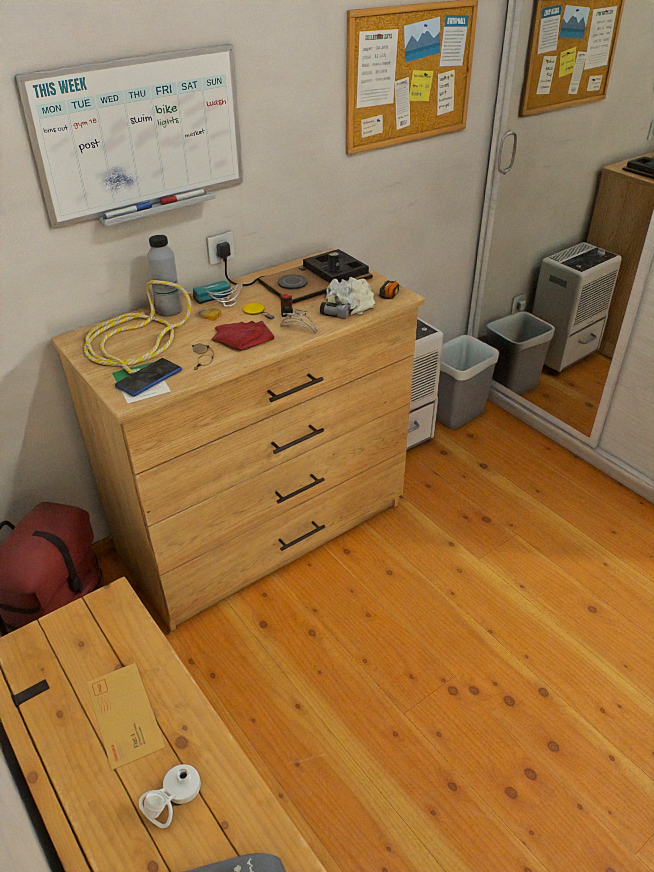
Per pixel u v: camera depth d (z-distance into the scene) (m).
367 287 1.986
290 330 1.869
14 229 1.673
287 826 1.255
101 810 1.275
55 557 1.806
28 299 1.783
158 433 1.683
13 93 1.519
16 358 1.844
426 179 2.421
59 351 1.819
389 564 2.337
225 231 2.040
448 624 2.145
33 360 1.877
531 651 2.065
